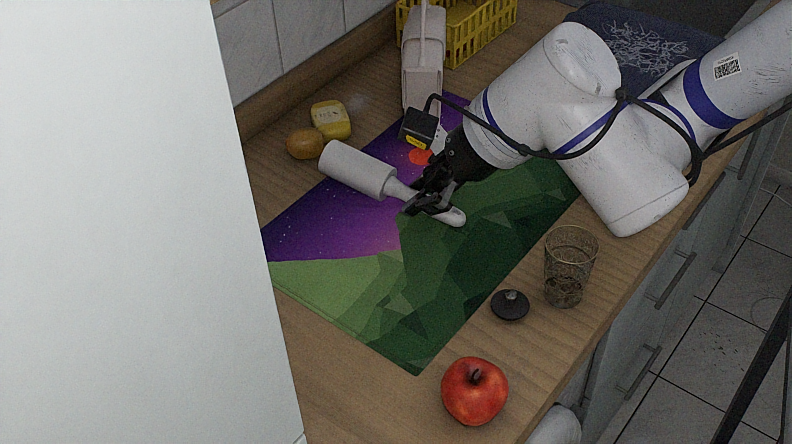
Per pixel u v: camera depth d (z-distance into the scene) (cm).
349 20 129.0
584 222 105.3
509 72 86.4
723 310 207.1
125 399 33.9
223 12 105.9
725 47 81.8
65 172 26.2
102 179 27.6
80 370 30.9
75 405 31.5
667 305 165.1
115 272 30.1
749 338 200.5
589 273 90.7
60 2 23.4
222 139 31.7
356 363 89.8
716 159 114.0
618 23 130.5
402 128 94.0
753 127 79.0
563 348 90.7
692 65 86.9
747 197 196.2
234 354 39.3
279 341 42.3
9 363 27.8
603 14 132.4
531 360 89.6
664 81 91.3
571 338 91.7
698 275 187.1
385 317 94.4
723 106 83.3
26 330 27.8
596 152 82.2
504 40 138.3
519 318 92.6
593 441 163.9
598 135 81.2
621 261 100.1
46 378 29.6
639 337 152.2
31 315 27.7
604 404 153.3
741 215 200.5
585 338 91.6
